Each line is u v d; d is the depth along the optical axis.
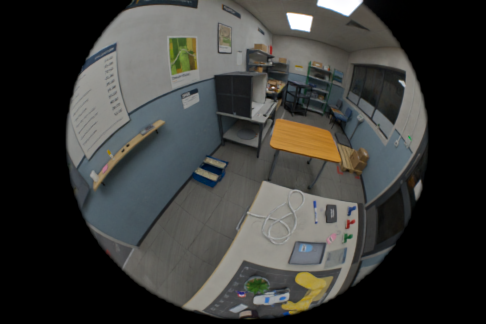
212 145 1.933
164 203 1.086
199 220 1.096
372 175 1.090
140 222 0.658
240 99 1.470
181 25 0.570
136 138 0.644
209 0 0.531
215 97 1.622
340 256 0.186
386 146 0.848
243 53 1.852
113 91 0.335
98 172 0.272
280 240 0.353
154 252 0.529
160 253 0.561
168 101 0.921
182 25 0.579
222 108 1.684
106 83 0.239
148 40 0.396
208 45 1.053
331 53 2.442
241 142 1.934
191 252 0.727
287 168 1.803
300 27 1.724
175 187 1.275
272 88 2.567
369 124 1.463
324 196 1.329
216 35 1.062
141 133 0.667
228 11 0.912
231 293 0.118
